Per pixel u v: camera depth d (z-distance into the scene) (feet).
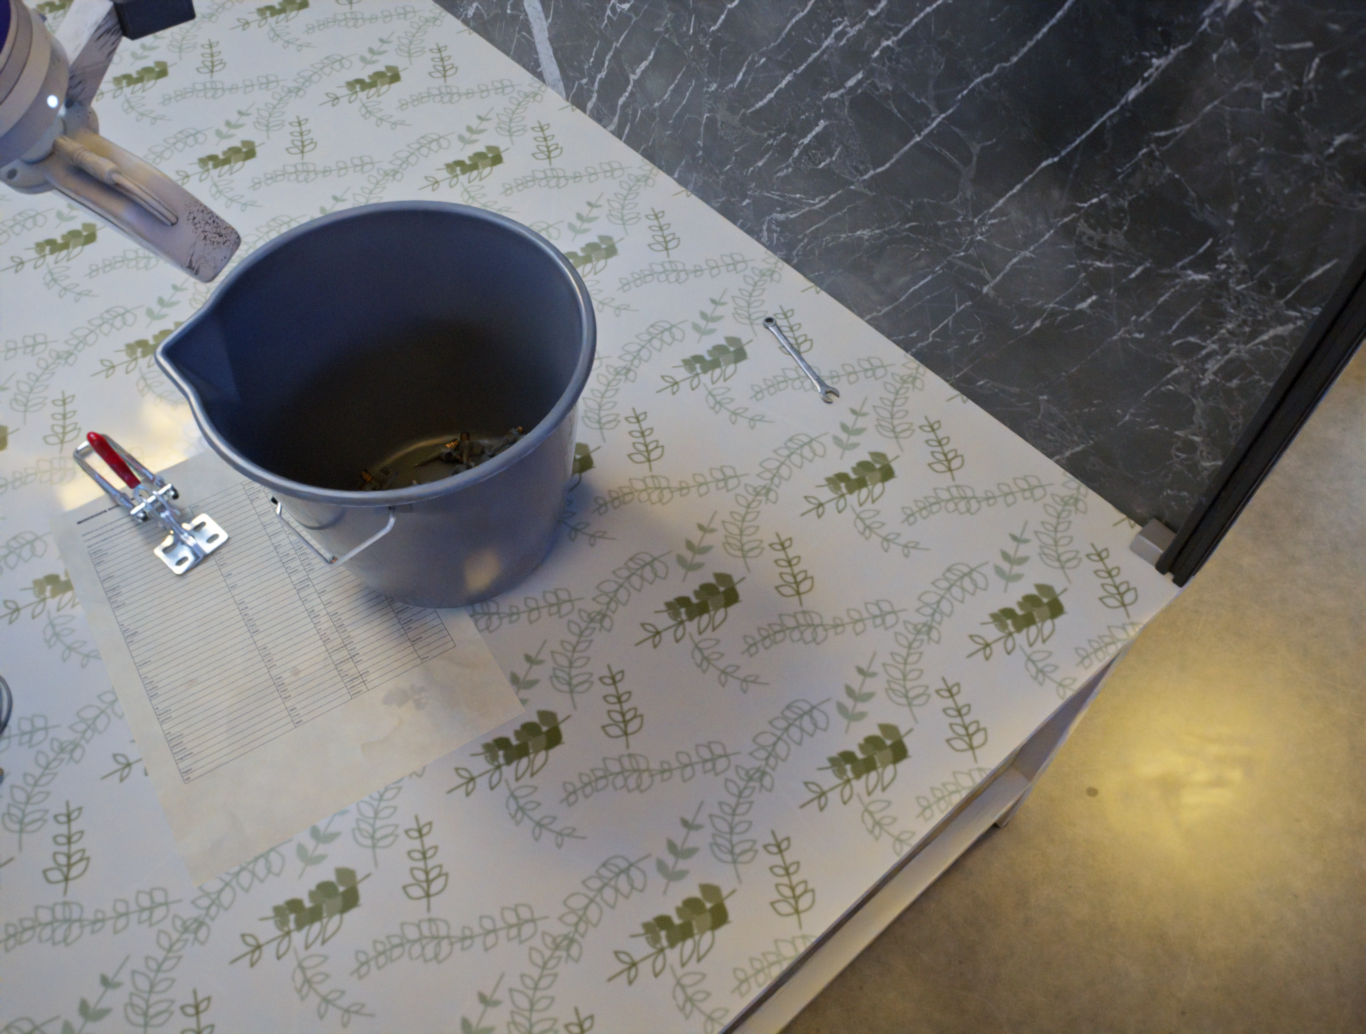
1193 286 3.045
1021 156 3.217
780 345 4.197
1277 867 5.642
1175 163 2.861
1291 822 5.755
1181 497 3.558
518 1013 3.043
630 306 4.303
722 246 4.454
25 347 4.238
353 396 3.723
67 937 3.157
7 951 3.140
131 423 4.054
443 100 4.911
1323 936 5.473
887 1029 5.288
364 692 3.517
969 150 3.349
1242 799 5.818
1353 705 6.069
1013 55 3.030
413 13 5.219
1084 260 3.274
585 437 3.998
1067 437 3.789
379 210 3.317
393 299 3.555
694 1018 3.031
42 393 4.127
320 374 3.583
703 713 3.469
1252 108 2.624
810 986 4.715
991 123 3.226
